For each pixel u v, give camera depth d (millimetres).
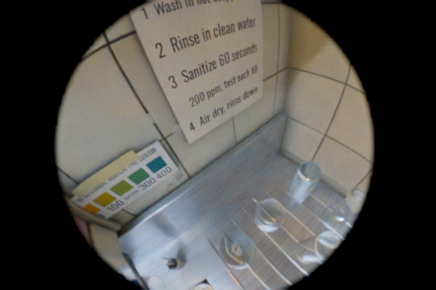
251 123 377
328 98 302
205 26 173
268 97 359
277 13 230
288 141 500
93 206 213
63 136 144
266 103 369
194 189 335
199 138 291
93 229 202
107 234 228
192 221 427
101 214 231
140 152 219
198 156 320
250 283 313
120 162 206
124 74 159
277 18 237
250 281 316
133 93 176
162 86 186
